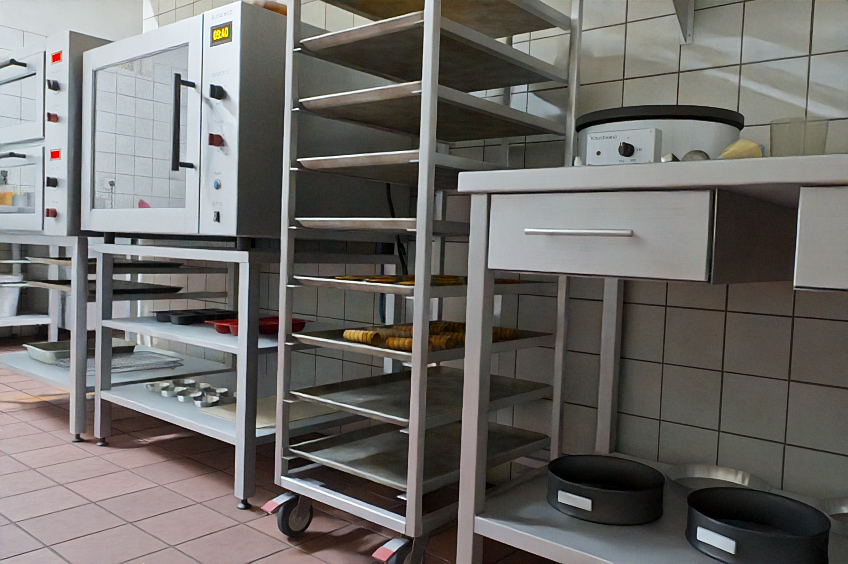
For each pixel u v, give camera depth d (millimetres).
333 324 2533
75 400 2458
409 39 1566
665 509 1479
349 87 2098
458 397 1822
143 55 2114
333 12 2619
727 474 1686
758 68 1681
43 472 2152
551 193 1279
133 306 3501
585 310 1980
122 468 2218
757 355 1692
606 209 1211
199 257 2002
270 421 2078
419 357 1443
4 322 4209
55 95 2427
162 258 3414
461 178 1377
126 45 2170
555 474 1571
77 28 5098
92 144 2331
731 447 1734
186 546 1674
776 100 1657
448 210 2287
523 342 1790
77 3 5088
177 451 2414
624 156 1431
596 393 1963
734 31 1715
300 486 1689
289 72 1692
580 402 1995
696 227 1114
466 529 1413
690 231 1120
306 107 1691
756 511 1410
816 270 1006
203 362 3054
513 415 2141
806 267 1015
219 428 1999
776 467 1669
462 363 2260
